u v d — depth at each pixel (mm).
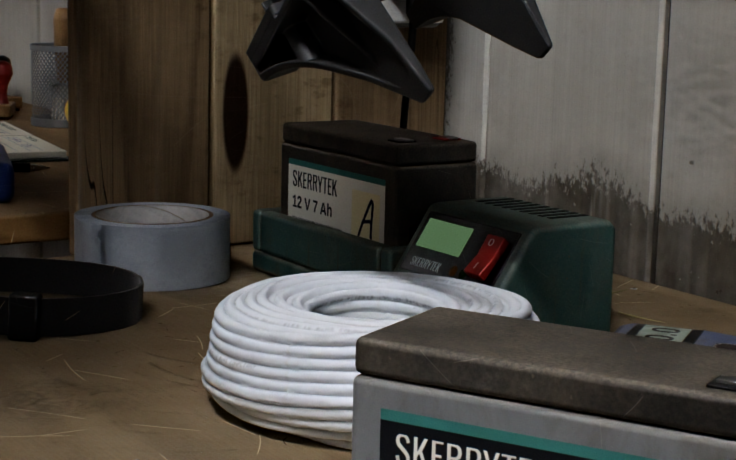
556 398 511
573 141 1191
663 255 1117
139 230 1040
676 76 1093
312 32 732
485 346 538
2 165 1274
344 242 1021
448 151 1010
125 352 888
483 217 941
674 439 492
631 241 1145
